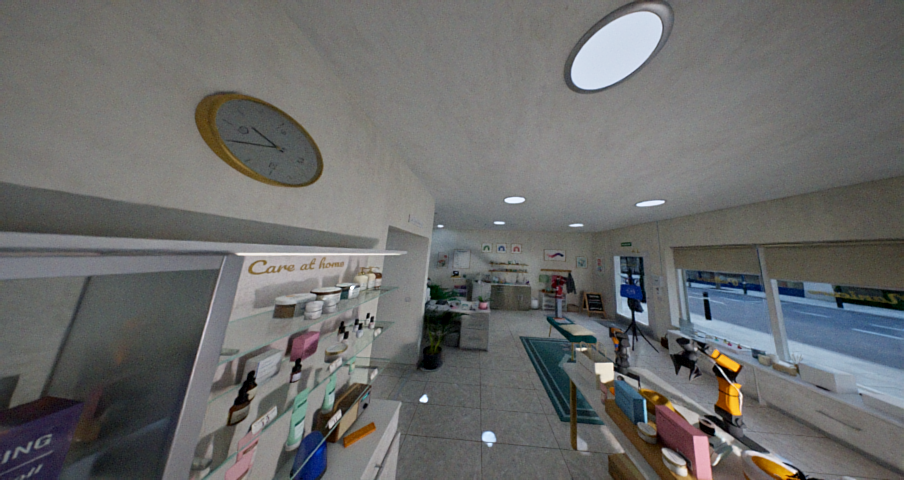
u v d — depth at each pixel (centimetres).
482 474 121.0
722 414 97.7
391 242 252.7
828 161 132.5
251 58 52.3
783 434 158.3
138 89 35.7
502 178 184.3
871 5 53.4
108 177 33.3
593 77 77.4
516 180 187.8
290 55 62.4
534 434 149.5
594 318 446.0
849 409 146.9
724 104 88.6
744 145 118.5
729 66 71.5
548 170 163.3
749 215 230.6
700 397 198.0
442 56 72.0
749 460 76.5
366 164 106.6
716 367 104.4
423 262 246.3
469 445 139.0
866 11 54.7
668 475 72.4
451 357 255.2
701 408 112.3
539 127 109.4
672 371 242.9
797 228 195.2
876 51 64.7
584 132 112.2
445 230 574.5
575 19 59.2
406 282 243.1
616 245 449.5
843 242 174.1
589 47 66.4
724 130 105.8
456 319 330.1
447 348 278.8
